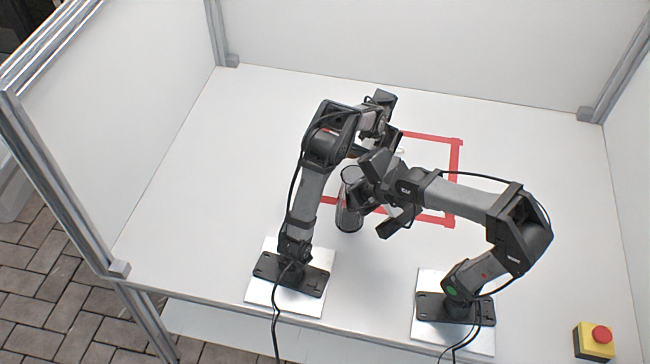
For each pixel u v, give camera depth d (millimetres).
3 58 2978
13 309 1988
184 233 1378
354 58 1717
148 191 1470
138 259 1327
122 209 1366
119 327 1942
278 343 1663
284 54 1773
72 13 981
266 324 1704
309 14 1626
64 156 1085
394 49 1653
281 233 1180
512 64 1595
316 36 1684
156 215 1416
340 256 1333
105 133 1221
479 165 1535
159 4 1363
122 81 1253
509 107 1698
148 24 1326
